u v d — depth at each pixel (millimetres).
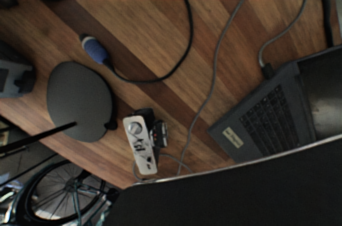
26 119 157
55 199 1480
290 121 179
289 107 169
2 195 1390
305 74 136
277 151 204
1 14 106
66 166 1214
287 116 173
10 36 114
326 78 120
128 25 125
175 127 183
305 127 189
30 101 147
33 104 149
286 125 181
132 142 111
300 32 139
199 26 131
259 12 128
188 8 119
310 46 147
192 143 199
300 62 131
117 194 1035
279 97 158
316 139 195
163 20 126
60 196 1450
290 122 179
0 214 1176
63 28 118
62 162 881
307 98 157
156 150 147
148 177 225
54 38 121
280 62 155
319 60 114
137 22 125
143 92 158
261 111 165
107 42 130
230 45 142
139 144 115
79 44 127
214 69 149
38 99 147
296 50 149
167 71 149
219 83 161
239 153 198
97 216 1705
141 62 142
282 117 173
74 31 121
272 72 147
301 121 183
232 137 181
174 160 211
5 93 116
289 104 166
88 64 137
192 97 166
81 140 169
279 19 132
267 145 196
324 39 144
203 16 127
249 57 149
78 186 812
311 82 137
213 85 157
